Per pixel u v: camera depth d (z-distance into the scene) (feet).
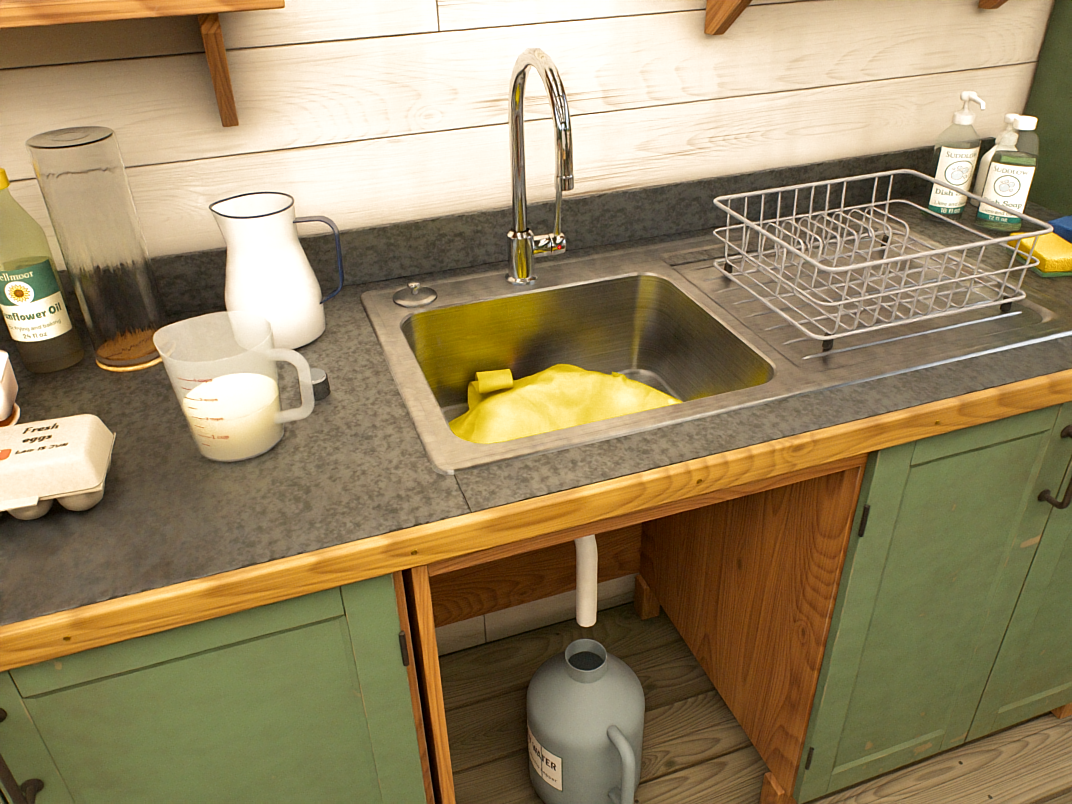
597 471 3.055
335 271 4.417
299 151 4.118
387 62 4.050
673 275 4.463
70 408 3.520
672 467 3.057
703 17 4.453
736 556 4.813
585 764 4.768
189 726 2.995
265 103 3.962
